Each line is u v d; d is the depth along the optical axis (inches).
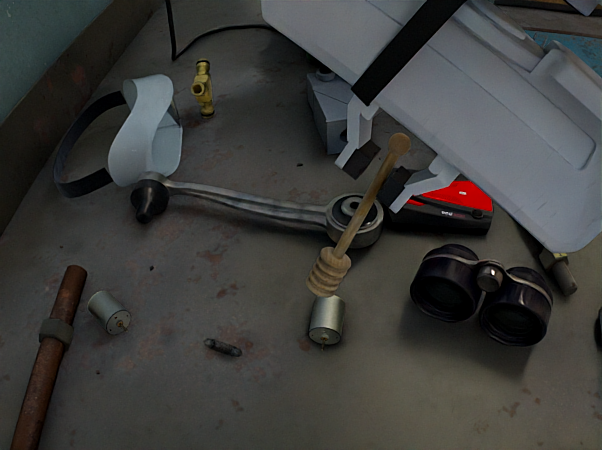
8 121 18.44
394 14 8.03
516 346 13.95
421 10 7.28
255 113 23.33
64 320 14.52
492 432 12.31
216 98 24.51
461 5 6.87
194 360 14.35
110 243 17.83
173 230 18.16
